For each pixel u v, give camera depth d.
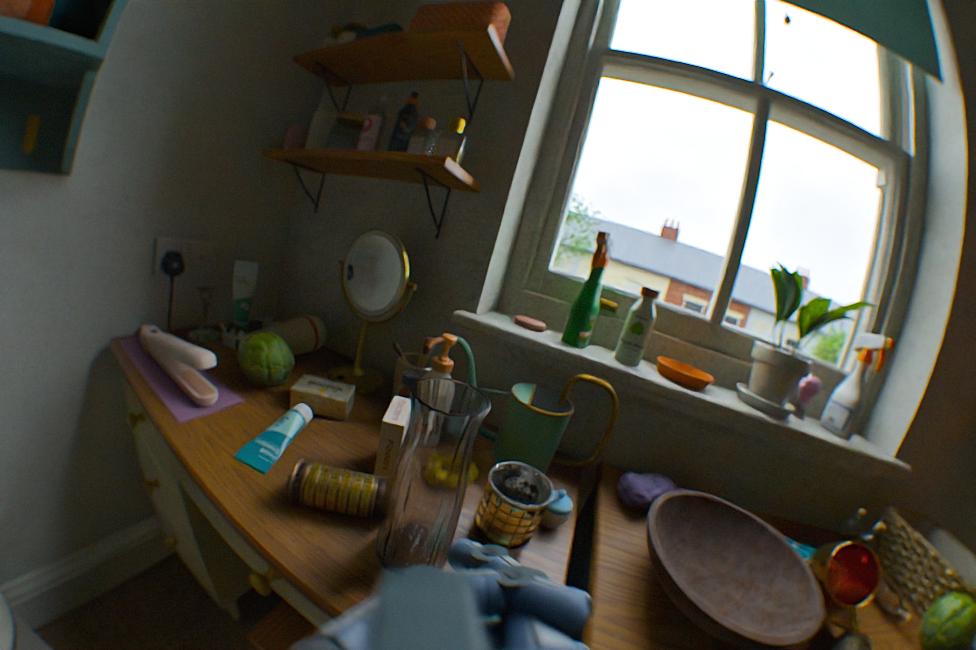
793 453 0.428
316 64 0.573
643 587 0.277
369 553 0.269
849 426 0.389
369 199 0.694
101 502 0.405
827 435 0.402
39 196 0.229
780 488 0.447
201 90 0.437
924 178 0.329
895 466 0.315
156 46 0.308
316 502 0.285
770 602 0.219
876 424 0.417
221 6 0.370
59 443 0.320
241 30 0.440
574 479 0.492
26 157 0.181
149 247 0.466
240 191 0.630
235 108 0.527
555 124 0.652
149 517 0.533
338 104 0.705
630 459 0.554
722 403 0.456
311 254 0.778
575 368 0.556
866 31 0.268
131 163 0.373
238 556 0.492
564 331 0.587
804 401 0.472
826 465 0.402
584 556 0.399
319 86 0.700
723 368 0.586
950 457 0.267
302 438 0.406
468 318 0.597
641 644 0.205
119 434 0.460
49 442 0.298
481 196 0.600
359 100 0.680
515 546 0.321
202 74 0.421
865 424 0.450
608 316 0.667
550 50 0.513
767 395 0.456
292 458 0.361
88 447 0.385
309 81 0.665
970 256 0.233
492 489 0.328
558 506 0.363
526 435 0.458
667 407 0.508
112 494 0.436
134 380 0.347
